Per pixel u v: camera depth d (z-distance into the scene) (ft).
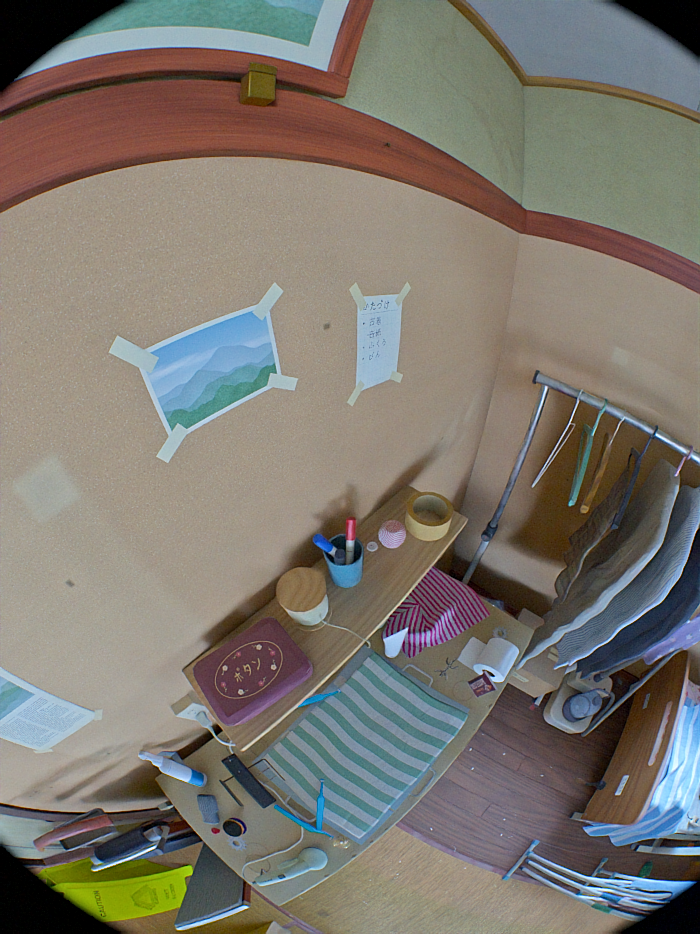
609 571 1.910
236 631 1.528
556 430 3.084
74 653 0.705
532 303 2.549
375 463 1.987
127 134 0.230
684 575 1.441
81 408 0.578
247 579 1.477
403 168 0.886
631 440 2.452
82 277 0.421
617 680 3.639
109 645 0.863
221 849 0.834
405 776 1.575
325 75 0.377
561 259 2.079
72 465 0.605
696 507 1.380
